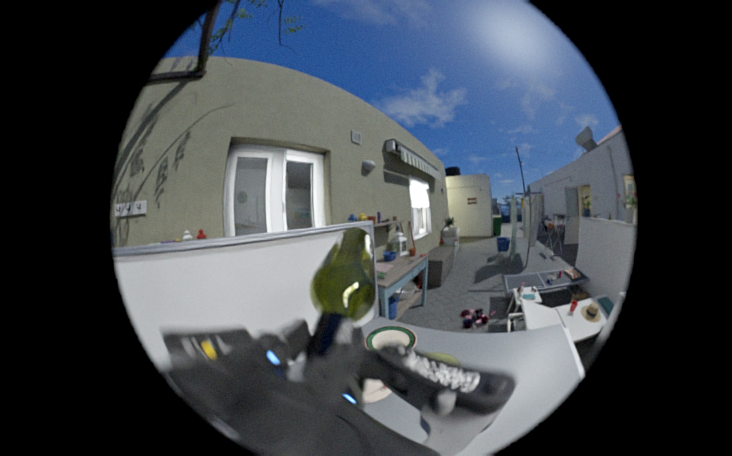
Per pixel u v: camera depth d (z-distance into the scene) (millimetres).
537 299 759
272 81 867
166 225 255
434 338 604
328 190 1613
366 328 779
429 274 2854
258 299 387
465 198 6778
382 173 2307
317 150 1518
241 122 757
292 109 1150
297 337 68
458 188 6962
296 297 519
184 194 415
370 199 2073
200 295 190
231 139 747
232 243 330
